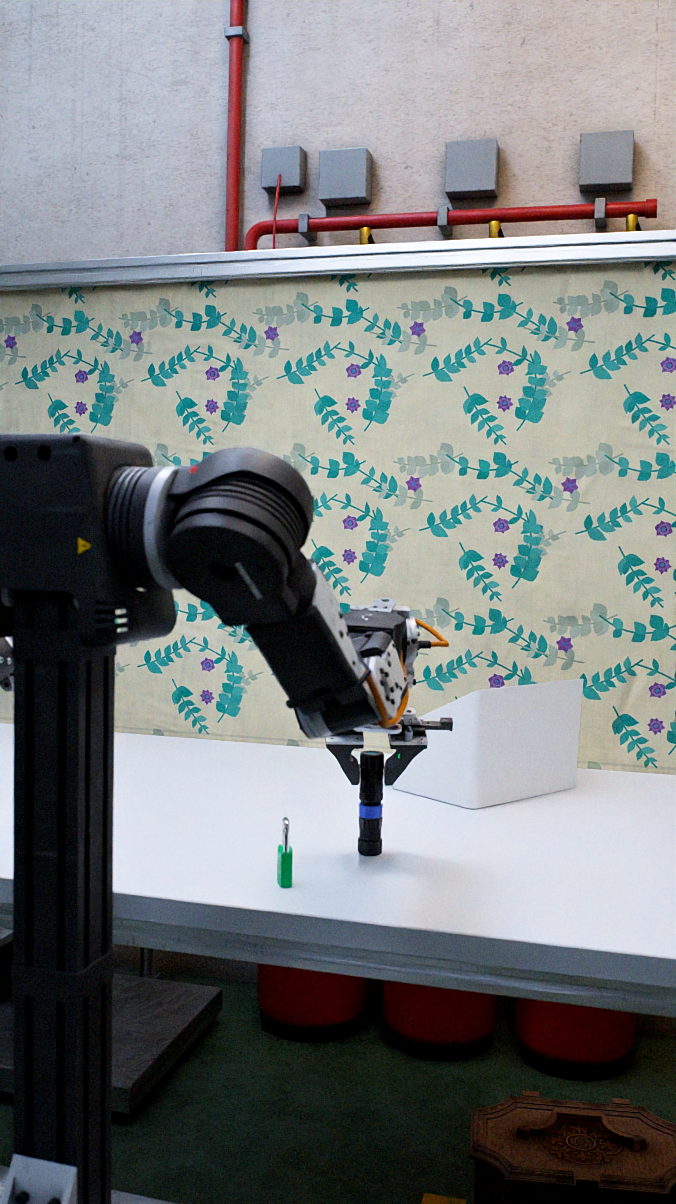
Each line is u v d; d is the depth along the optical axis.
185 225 2.852
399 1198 1.959
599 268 1.816
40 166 2.950
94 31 2.892
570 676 1.860
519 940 1.057
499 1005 2.737
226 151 2.815
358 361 1.935
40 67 2.937
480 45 2.639
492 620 1.892
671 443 1.798
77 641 0.887
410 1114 2.250
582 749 1.860
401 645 1.141
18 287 2.095
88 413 2.083
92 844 0.920
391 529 1.933
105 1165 0.961
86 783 0.916
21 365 2.118
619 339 1.813
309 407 1.964
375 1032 2.623
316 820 1.484
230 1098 2.298
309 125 2.756
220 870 1.254
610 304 1.814
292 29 2.755
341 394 1.947
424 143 2.684
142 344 2.046
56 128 2.933
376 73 2.706
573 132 2.593
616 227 2.579
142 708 2.081
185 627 2.049
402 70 2.690
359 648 1.054
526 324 1.853
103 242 2.913
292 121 2.766
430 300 1.896
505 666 1.889
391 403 1.923
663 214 2.551
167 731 2.069
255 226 2.726
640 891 1.209
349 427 1.945
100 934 0.939
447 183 2.615
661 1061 2.500
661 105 2.540
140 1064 2.270
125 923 1.183
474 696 1.546
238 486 0.840
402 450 1.921
